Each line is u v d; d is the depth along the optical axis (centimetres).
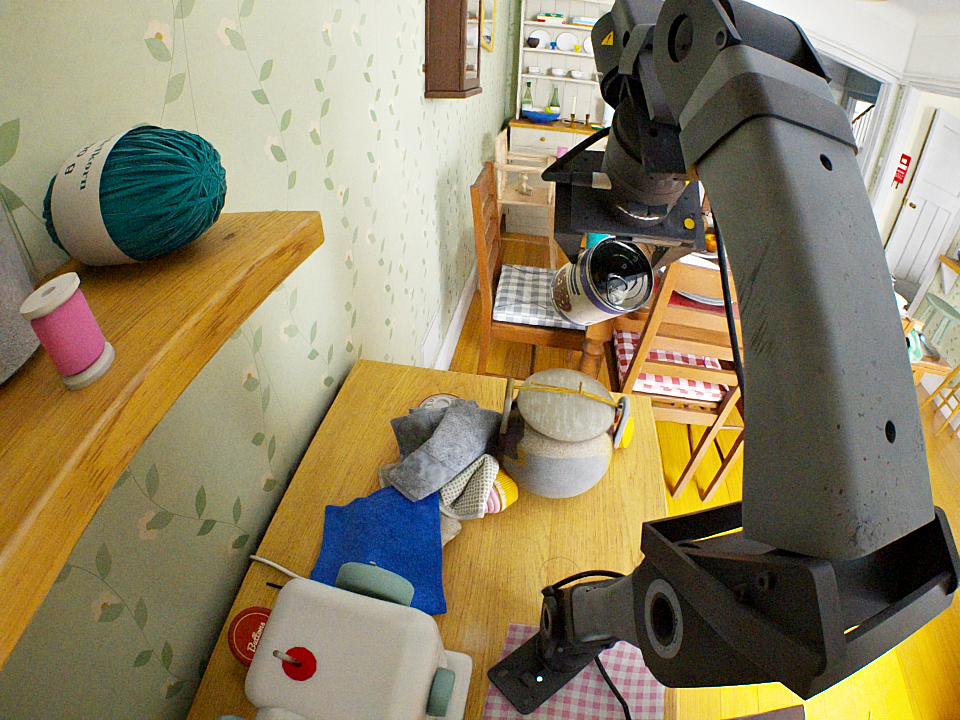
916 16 134.0
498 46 214.0
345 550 48.6
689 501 136.4
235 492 47.7
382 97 75.5
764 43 10.6
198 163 16.2
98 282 17.6
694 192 30.4
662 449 156.1
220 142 36.1
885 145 214.0
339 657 20.0
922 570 7.1
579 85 265.1
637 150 20.1
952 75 126.7
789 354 9.5
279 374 57.5
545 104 280.0
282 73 42.6
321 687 18.2
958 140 174.9
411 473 53.9
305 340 64.3
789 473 9.2
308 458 63.1
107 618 23.6
